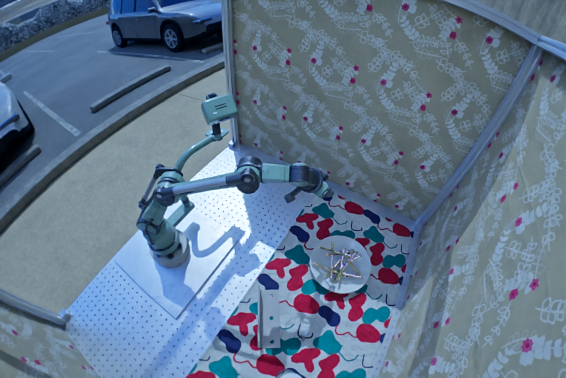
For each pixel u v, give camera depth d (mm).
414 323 545
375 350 599
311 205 962
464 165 635
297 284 742
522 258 271
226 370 544
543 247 230
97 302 609
